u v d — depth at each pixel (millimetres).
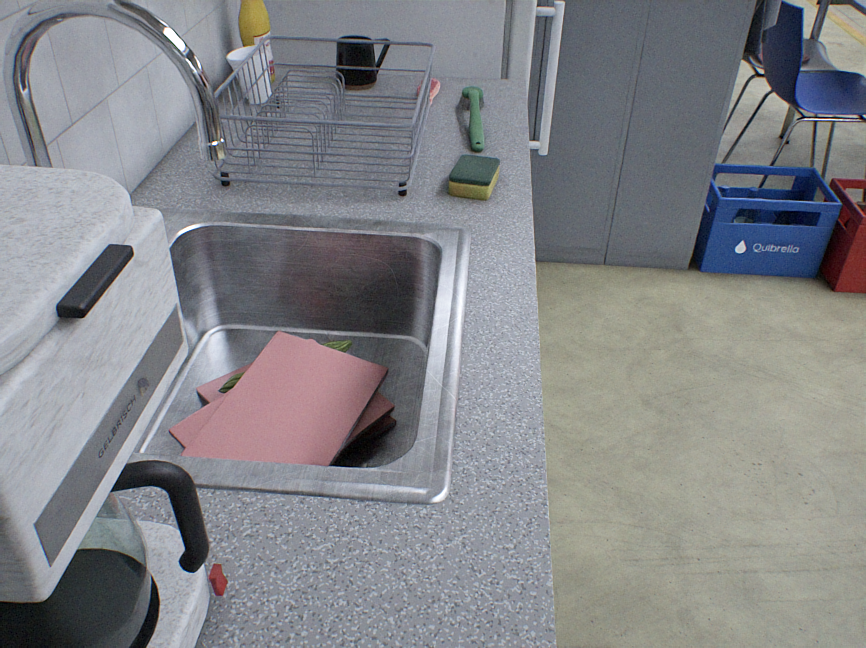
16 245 382
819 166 3607
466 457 760
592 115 2534
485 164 1248
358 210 1180
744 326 2553
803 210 2660
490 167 1239
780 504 1934
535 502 715
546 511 706
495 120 1495
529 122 2563
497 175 1264
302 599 627
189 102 1418
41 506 357
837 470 2033
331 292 1178
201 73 768
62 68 996
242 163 1309
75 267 374
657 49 2402
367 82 1609
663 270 2831
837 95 3036
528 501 716
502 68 1747
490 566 656
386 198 1215
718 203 2671
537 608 625
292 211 1172
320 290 1178
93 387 397
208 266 1163
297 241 1138
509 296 995
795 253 2755
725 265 2803
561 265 2846
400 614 618
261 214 1154
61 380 366
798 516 1904
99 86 1091
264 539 675
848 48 5146
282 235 1135
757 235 2726
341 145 1381
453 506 709
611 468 2019
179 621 560
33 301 345
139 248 440
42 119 958
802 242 2728
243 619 612
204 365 1141
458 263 1052
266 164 1308
